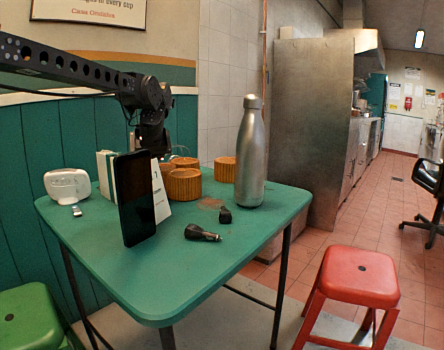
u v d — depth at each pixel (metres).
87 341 0.894
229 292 1.294
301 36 1.946
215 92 1.454
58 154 0.827
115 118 0.991
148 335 0.984
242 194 0.586
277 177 2.141
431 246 1.600
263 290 1.308
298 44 1.721
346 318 1.064
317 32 2.563
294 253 1.652
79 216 0.525
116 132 1.011
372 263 0.794
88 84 0.322
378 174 3.653
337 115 1.690
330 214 1.903
